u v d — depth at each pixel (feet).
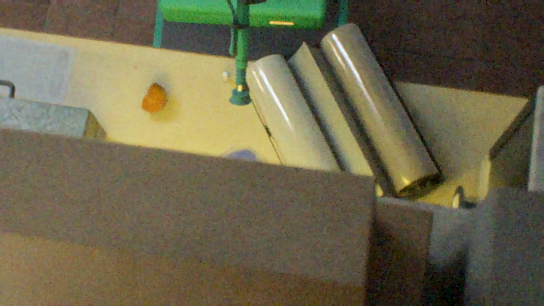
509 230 1.804
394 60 8.731
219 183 1.748
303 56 5.511
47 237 1.754
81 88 5.813
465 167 5.459
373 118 5.288
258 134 5.629
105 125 5.737
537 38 8.654
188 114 5.703
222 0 5.664
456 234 2.247
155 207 1.749
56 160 1.790
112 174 1.773
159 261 1.721
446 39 8.735
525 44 8.651
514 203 1.816
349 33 5.473
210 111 5.694
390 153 5.209
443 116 5.547
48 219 1.763
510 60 8.627
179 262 1.717
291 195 1.730
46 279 1.733
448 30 8.755
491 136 5.490
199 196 1.746
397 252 2.009
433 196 5.435
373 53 5.496
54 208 1.767
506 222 1.809
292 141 5.255
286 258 1.701
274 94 5.360
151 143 5.680
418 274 1.993
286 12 5.615
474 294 1.909
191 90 5.740
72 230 1.753
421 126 5.545
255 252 1.710
